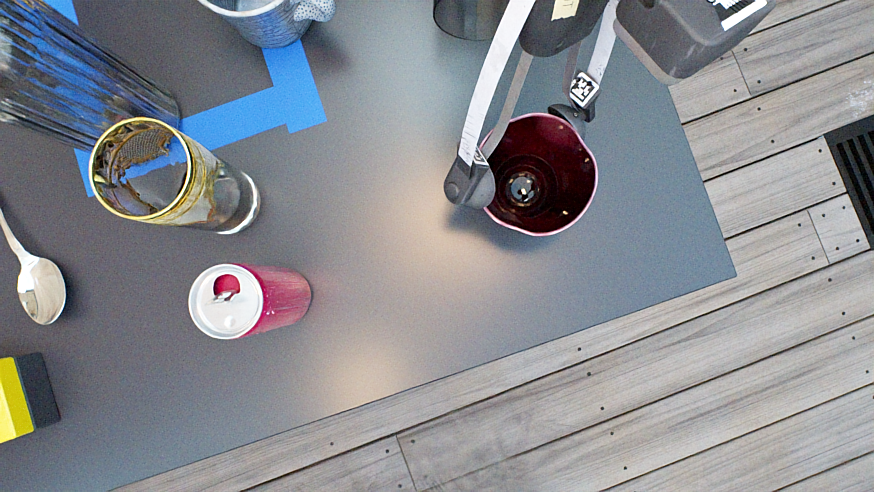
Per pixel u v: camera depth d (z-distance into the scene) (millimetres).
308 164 492
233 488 1184
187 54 499
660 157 491
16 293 487
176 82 498
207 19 501
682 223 487
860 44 1235
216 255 488
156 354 483
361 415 1192
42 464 478
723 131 1224
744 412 1187
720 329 1199
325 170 492
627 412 1199
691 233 487
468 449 1186
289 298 412
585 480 1180
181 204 347
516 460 1184
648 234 487
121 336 484
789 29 1238
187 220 376
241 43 499
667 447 1184
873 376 1190
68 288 487
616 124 493
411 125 494
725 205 1214
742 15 213
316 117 495
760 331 1198
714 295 1203
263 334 483
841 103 1227
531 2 254
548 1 254
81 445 479
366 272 486
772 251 1208
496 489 1180
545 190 476
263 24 438
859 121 1219
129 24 501
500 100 495
